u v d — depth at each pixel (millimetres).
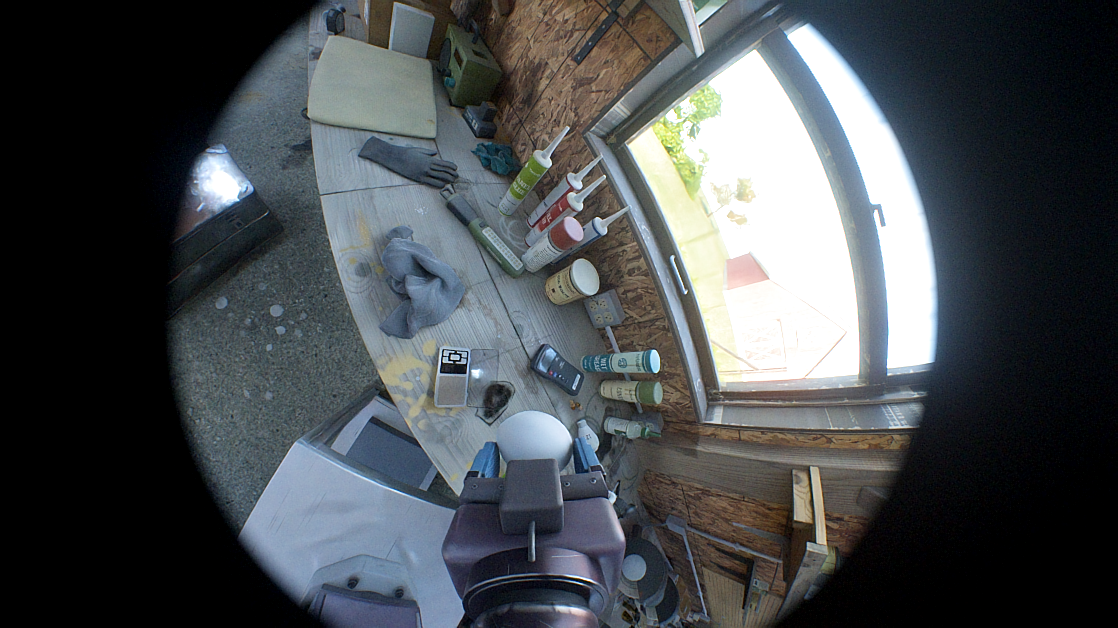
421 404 336
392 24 307
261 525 138
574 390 532
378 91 321
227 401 442
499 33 455
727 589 602
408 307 335
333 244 287
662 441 603
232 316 517
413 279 337
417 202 405
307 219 803
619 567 66
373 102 316
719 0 124
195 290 390
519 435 157
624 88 341
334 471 249
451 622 245
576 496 98
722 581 616
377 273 333
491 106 485
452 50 405
